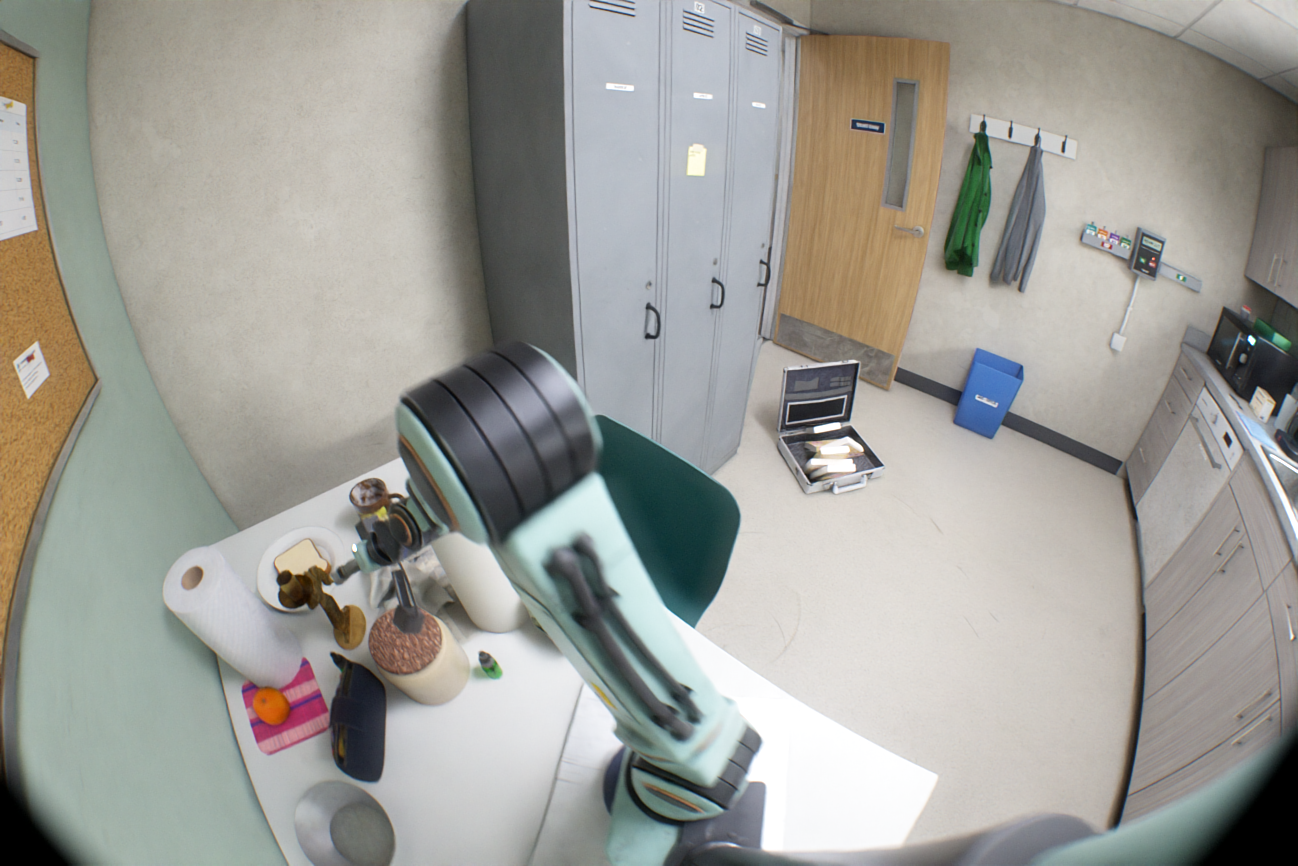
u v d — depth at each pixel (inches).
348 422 42.76
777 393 97.07
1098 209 52.82
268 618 16.60
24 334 6.70
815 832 11.07
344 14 27.94
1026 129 58.94
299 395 37.62
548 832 11.68
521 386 5.83
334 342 39.28
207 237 26.42
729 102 44.58
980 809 18.58
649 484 35.69
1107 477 59.14
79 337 12.51
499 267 46.47
